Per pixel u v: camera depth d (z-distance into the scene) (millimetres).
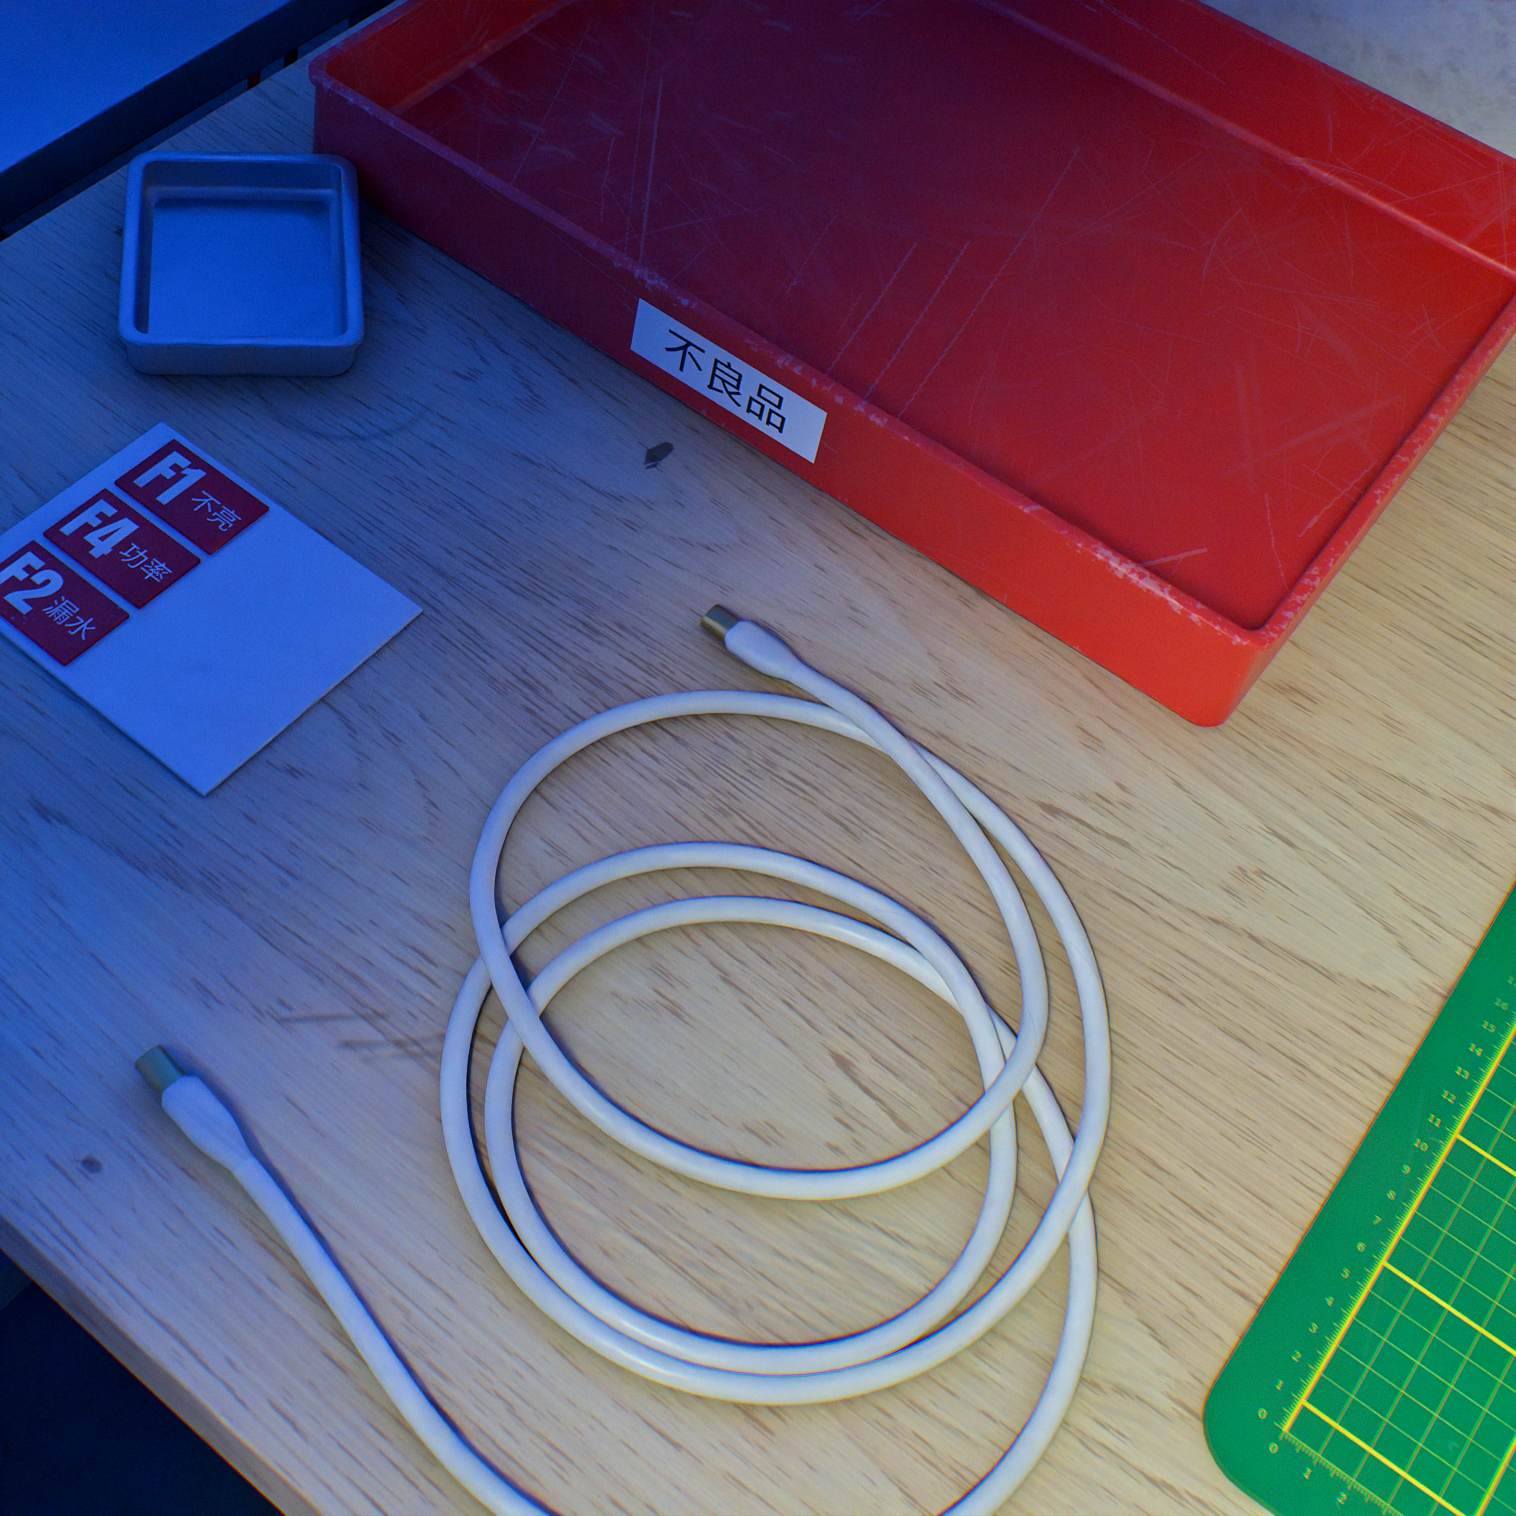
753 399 807
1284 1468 573
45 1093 622
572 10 998
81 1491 1275
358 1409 568
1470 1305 609
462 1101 624
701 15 1004
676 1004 660
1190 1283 611
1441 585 806
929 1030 661
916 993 670
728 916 677
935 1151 623
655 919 672
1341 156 953
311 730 718
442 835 695
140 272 849
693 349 815
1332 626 787
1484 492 841
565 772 715
